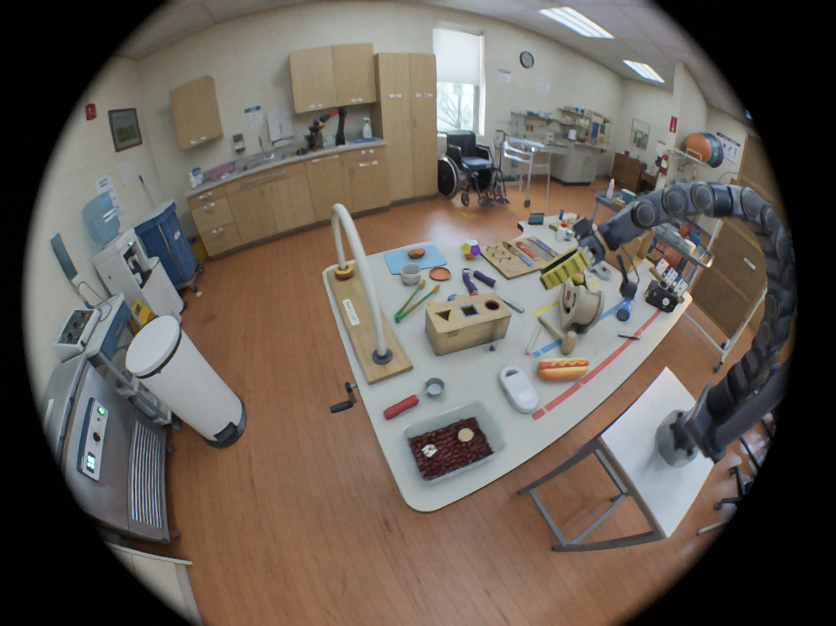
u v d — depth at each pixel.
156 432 0.943
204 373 1.038
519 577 0.669
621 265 0.322
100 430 0.512
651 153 3.878
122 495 0.469
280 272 2.381
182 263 2.042
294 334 1.791
